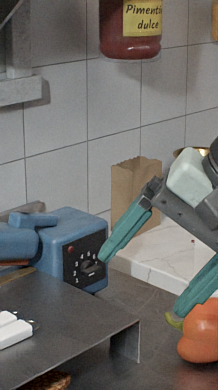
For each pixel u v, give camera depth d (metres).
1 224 0.870
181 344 0.800
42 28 1.085
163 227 1.228
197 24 1.390
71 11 1.123
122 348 0.824
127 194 1.168
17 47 1.029
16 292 0.849
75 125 1.194
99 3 1.083
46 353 0.716
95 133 1.237
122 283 1.016
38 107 1.119
